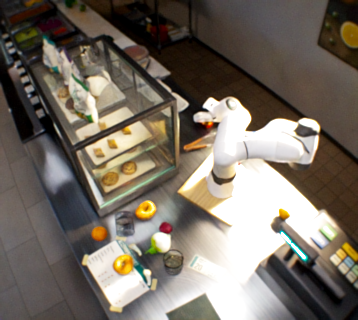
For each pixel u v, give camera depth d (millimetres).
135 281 1268
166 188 1568
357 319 1023
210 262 1314
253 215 1453
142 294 1232
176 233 1410
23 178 2771
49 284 2134
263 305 1180
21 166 2864
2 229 2427
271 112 3224
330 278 948
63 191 1571
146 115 1193
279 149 1185
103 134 1126
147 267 1309
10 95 2092
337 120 2743
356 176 2663
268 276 1174
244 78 3605
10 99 2062
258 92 3436
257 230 1402
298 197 1504
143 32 4100
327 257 1113
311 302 1023
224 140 1215
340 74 2473
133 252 1355
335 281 945
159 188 1569
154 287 1250
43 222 2475
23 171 2824
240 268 1291
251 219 1440
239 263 1306
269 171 1613
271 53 3087
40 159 1714
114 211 1492
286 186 1549
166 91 1266
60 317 1976
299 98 3054
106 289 1246
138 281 1268
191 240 1385
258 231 1399
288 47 2847
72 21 2794
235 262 1310
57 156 1724
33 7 3218
